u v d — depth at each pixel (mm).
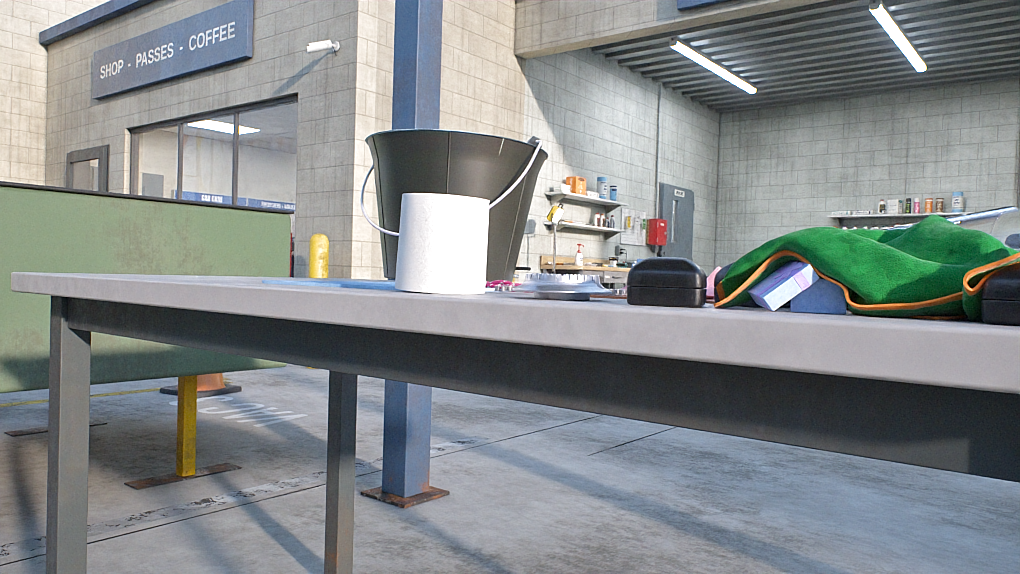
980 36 7751
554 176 8084
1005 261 461
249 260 2700
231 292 882
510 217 1237
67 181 9147
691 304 588
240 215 2665
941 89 9673
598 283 700
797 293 550
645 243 9778
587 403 639
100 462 2897
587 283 680
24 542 2050
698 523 2387
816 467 3165
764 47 8247
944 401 473
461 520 2346
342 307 756
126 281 1048
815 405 522
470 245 774
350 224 5928
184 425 2711
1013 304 450
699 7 6228
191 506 2399
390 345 792
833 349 463
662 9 6439
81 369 1323
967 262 508
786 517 2476
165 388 4494
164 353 2464
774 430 540
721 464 3166
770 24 7608
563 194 7918
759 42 8078
